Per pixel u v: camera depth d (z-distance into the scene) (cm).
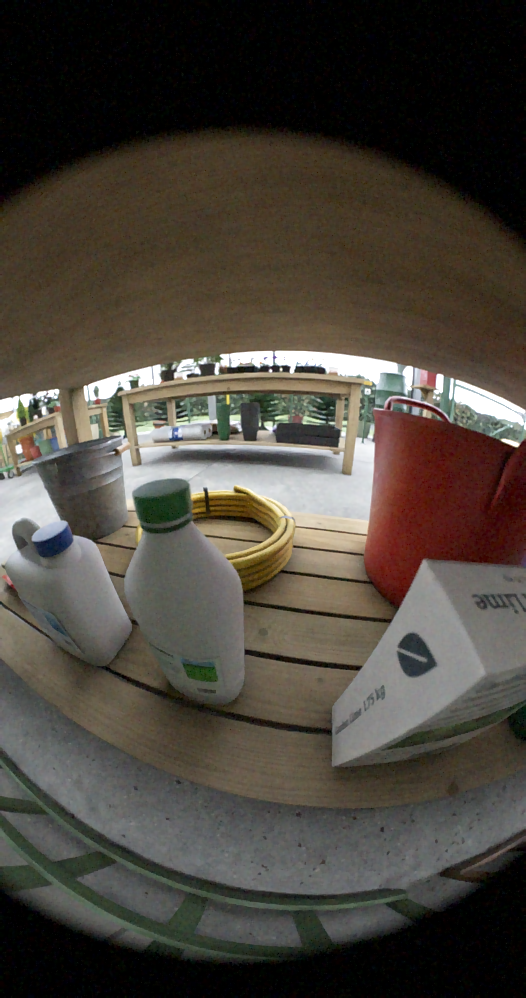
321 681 26.5
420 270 6.5
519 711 12.1
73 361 30.4
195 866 14.1
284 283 14.1
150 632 18.3
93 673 27.0
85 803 20.7
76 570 22.4
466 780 10.2
